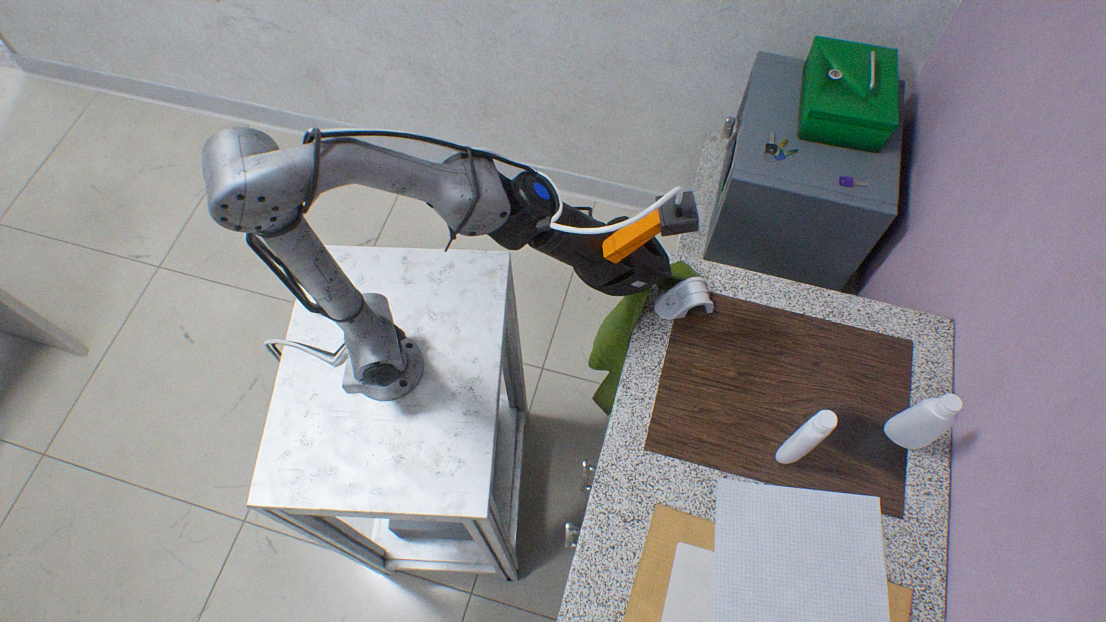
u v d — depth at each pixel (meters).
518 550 1.658
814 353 0.960
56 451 1.775
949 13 1.305
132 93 2.335
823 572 0.824
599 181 2.053
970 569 0.783
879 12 1.346
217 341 1.918
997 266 0.901
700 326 0.980
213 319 1.950
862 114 1.229
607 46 1.614
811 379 0.942
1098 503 0.603
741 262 1.490
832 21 1.393
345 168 0.606
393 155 0.639
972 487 0.826
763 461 0.891
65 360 1.895
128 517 1.697
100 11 2.009
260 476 0.942
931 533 0.849
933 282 1.101
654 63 1.619
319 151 0.587
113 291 1.995
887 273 1.335
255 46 1.960
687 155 1.860
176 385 1.859
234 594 1.615
